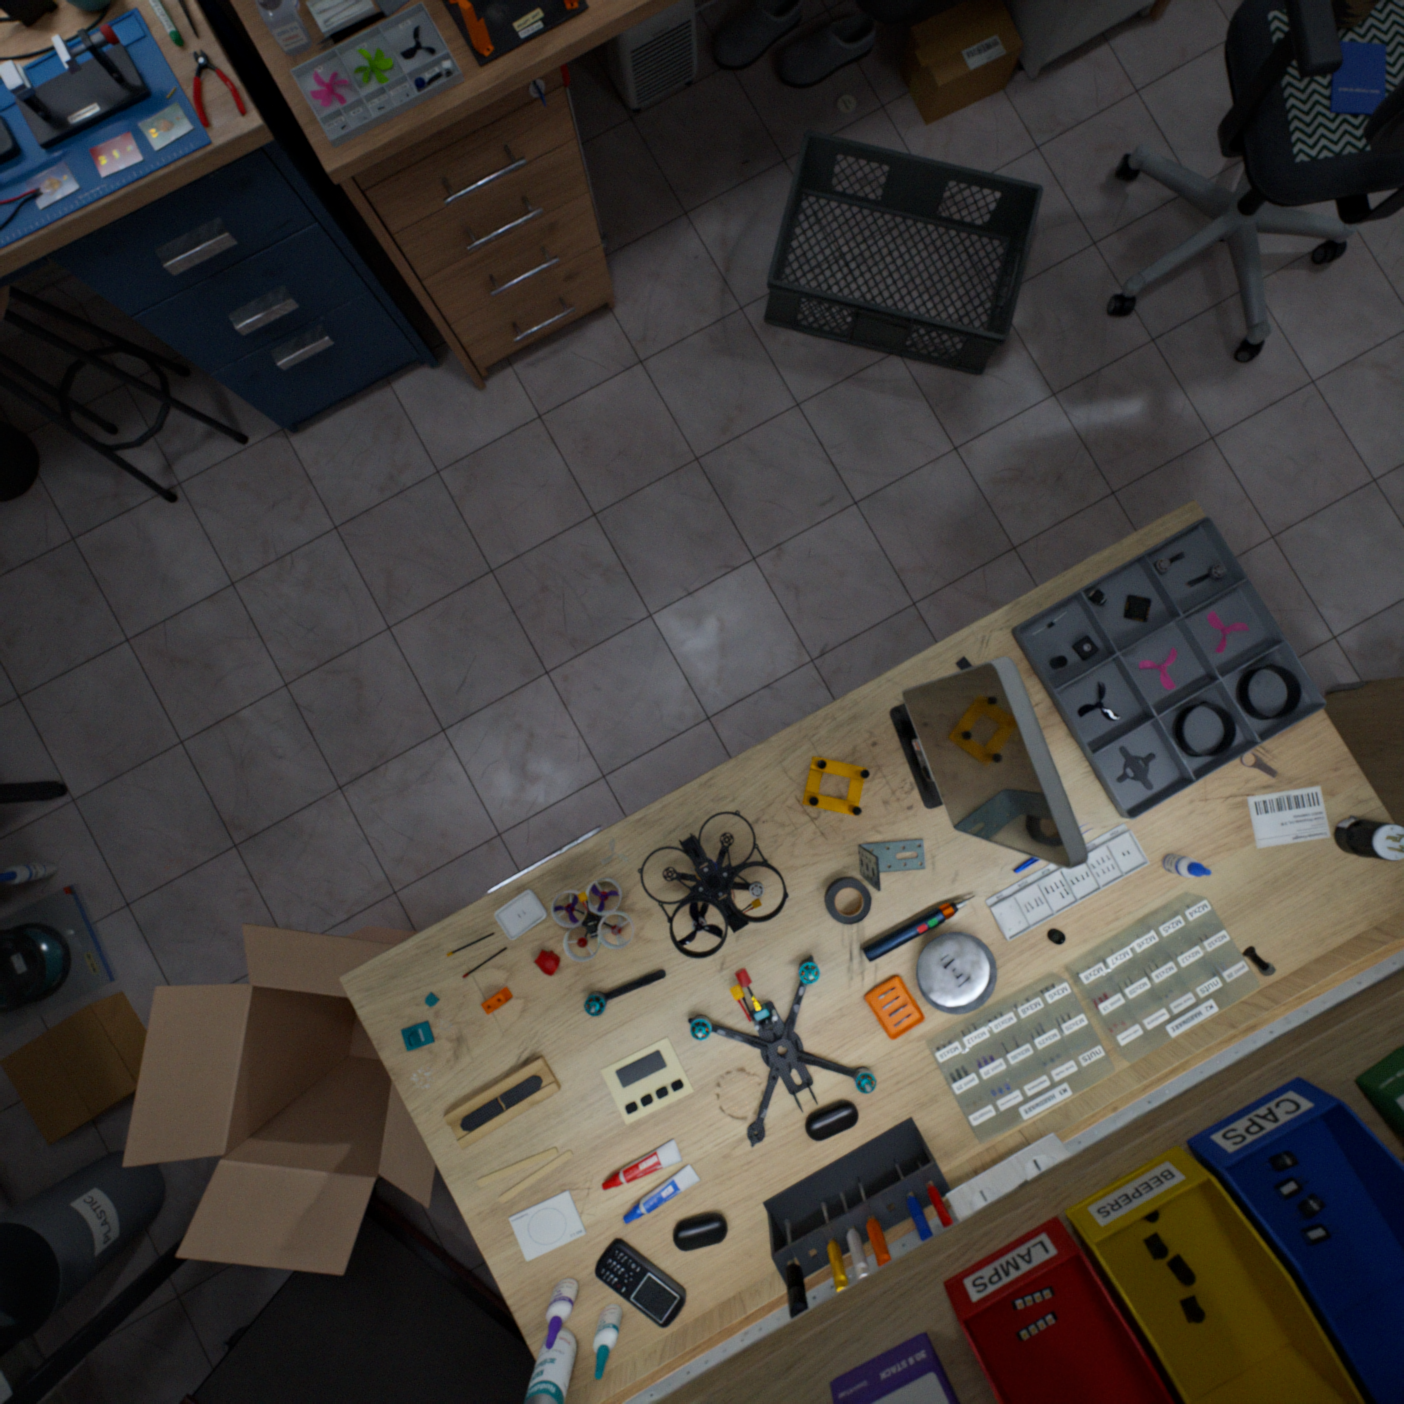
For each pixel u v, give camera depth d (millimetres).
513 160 1269
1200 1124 558
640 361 1865
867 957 920
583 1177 925
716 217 1886
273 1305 1348
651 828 948
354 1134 1446
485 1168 925
